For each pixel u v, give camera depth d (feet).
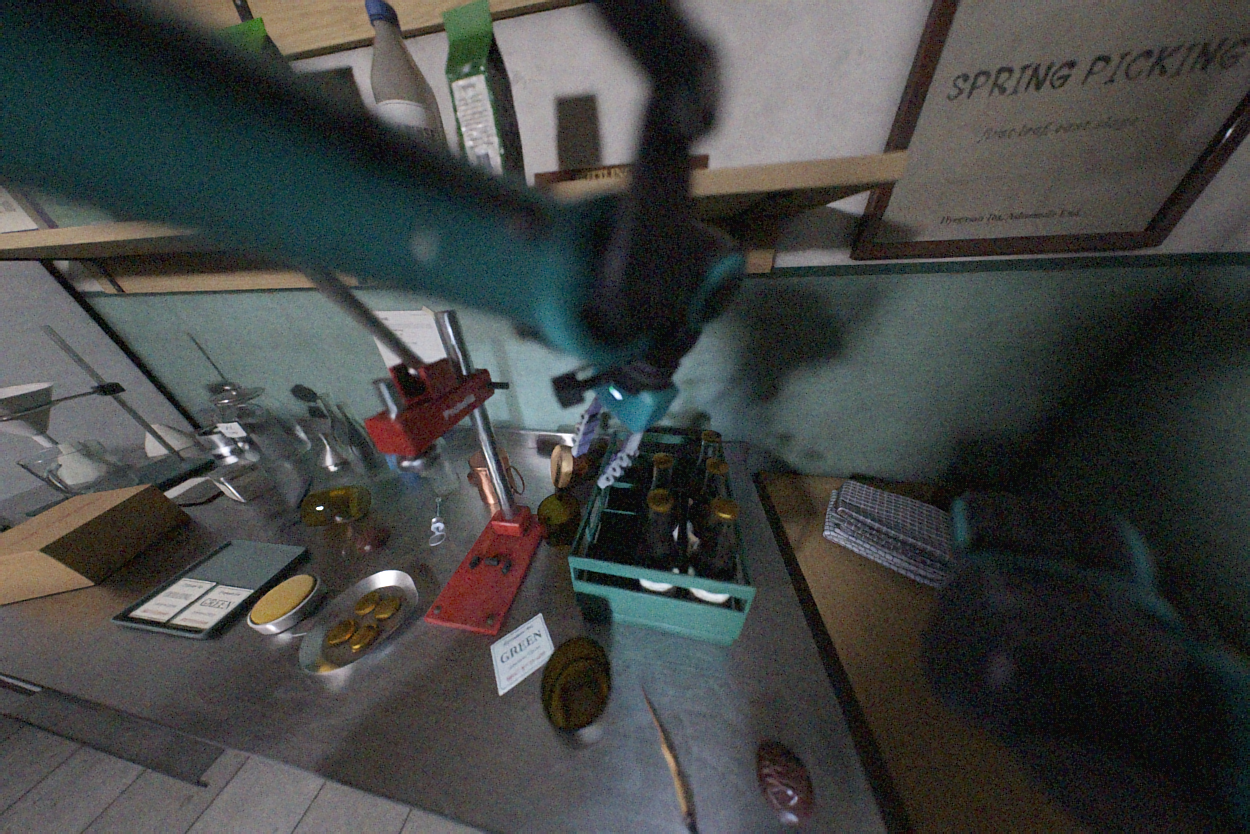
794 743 0.995
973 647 0.427
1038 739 0.360
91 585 1.605
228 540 1.850
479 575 1.531
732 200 1.058
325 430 3.005
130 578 1.640
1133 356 1.574
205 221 0.211
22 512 2.149
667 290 0.407
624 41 0.233
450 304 0.346
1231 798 0.291
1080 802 0.350
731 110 1.384
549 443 2.570
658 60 0.247
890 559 1.591
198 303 2.518
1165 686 0.328
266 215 0.220
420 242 0.277
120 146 0.175
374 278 0.287
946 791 0.951
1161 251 1.377
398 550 1.737
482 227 0.302
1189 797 0.290
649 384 0.820
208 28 0.187
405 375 1.050
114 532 1.704
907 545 1.528
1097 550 0.508
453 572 1.599
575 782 0.938
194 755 1.129
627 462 1.088
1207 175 1.198
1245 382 1.269
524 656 1.239
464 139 1.145
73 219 1.651
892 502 1.781
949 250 1.454
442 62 1.472
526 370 2.297
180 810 2.598
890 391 1.907
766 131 1.400
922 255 1.484
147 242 1.545
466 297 0.336
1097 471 1.683
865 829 0.842
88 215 0.195
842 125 1.347
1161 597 0.488
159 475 2.409
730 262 0.589
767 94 1.338
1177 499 1.421
